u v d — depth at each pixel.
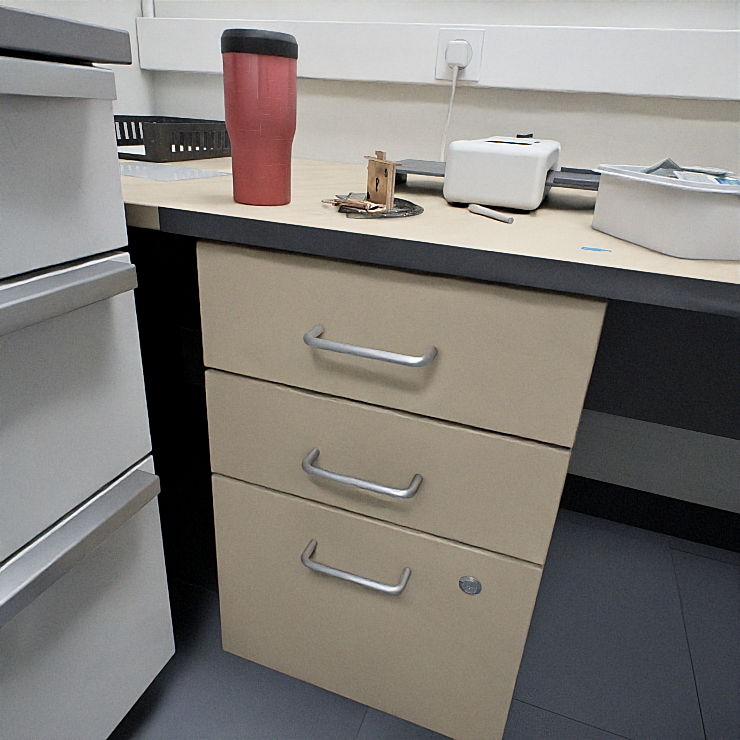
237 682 0.909
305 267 0.598
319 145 1.245
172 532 1.214
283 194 0.658
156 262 1.409
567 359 0.541
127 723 0.839
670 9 0.956
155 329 1.455
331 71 1.133
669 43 0.936
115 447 0.627
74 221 0.517
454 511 0.650
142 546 0.709
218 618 1.019
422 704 0.789
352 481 0.630
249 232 0.586
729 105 0.977
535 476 0.598
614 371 1.150
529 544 0.632
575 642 1.020
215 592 1.073
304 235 0.566
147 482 0.647
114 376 0.604
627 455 1.271
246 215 0.591
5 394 0.484
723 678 0.971
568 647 1.010
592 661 0.986
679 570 1.204
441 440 0.621
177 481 1.375
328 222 0.584
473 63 1.035
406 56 1.077
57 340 0.525
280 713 0.867
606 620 1.070
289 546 0.761
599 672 0.967
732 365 1.072
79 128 0.503
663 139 1.028
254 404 0.691
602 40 0.965
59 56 0.462
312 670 0.842
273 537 0.765
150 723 0.841
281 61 0.593
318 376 0.644
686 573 1.197
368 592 0.744
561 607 1.092
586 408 1.198
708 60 0.927
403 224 0.600
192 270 1.407
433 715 0.790
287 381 0.661
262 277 0.620
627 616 1.082
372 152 1.212
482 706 0.751
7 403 0.488
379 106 1.172
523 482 0.606
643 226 0.564
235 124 0.614
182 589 1.074
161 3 1.246
